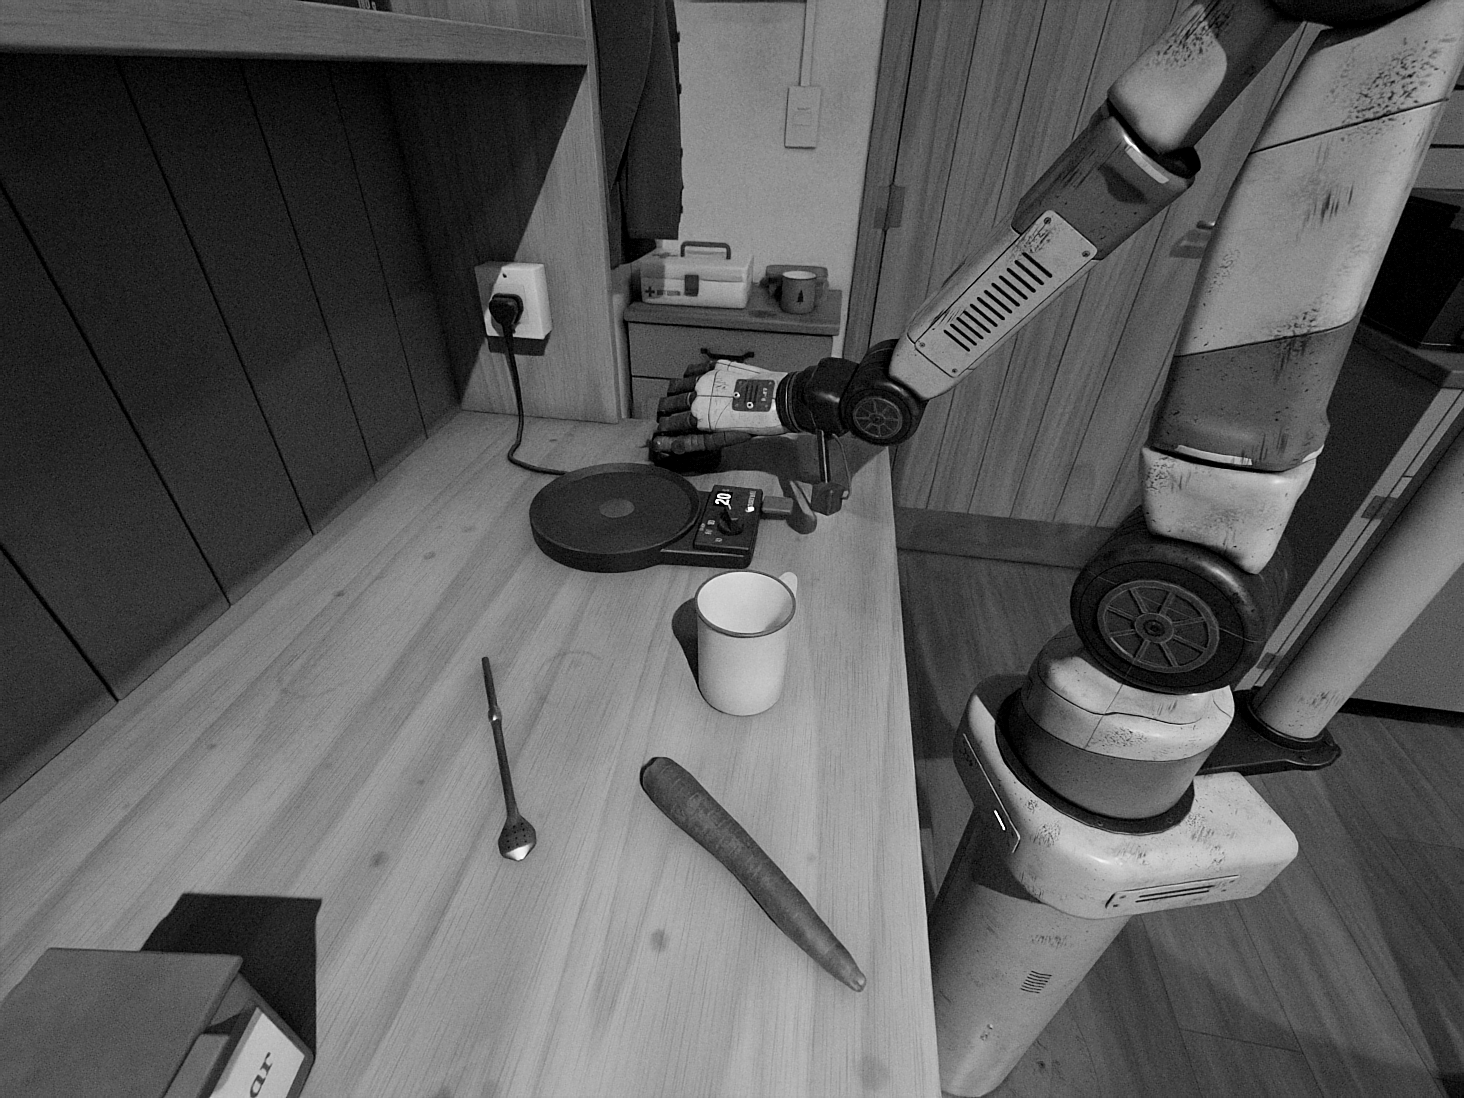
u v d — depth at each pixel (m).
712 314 1.564
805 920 0.355
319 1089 0.308
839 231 1.687
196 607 0.544
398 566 0.630
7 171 0.390
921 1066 0.318
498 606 0.585
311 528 0.663
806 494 0.748
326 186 0.631
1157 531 0.444
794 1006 0.338
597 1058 0.319
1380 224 0.324
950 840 1.375
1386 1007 1.138
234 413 0.560
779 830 0.416
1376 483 1.297
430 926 0.367
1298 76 0.321
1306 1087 1.046
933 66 1.465
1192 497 0.419
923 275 1.712
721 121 1.593
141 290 0.473
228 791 0.433
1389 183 0.315
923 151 1.558
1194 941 1.221
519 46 0.522
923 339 0.520
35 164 0.403
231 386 0.554
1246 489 0.398
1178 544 0.435
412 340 0.788
